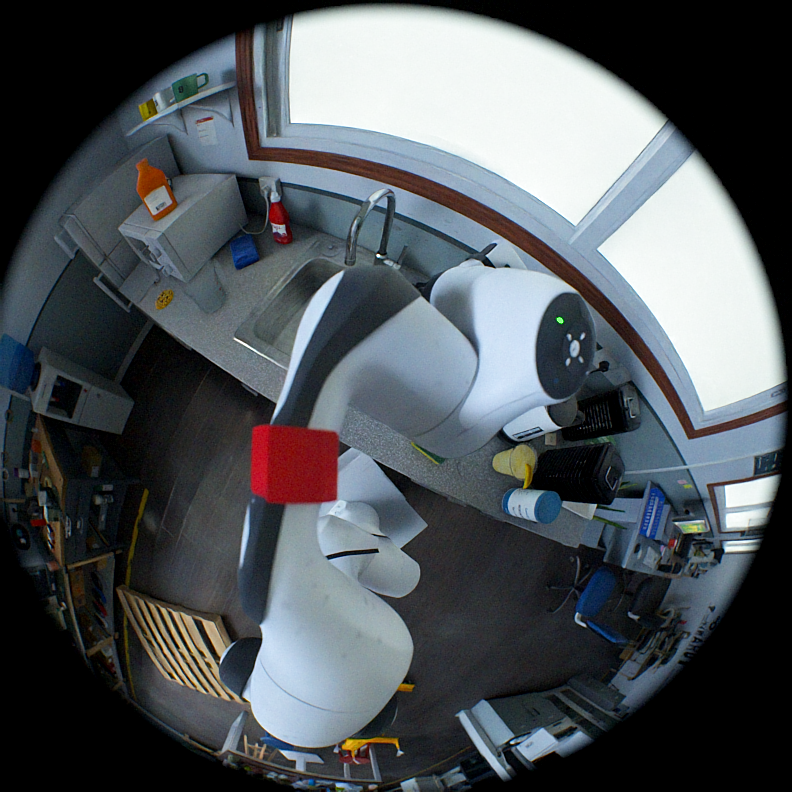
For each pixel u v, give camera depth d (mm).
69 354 702
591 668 1153
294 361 146
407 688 1032
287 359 669
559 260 478
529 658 1250
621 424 494
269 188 612
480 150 360
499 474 683
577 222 395
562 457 581
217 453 1396
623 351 571
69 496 504
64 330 592
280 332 854
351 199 619
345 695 73
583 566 1539
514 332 132
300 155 471
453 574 1426
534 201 414
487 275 171
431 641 1270
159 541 1150
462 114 278
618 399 493
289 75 200
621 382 646
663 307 360
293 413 121
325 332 133
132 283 642
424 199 532
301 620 91
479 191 439
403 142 409
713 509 558
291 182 603
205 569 1183
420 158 444
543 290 119
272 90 246
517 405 151
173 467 1312
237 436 1442
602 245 379
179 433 1372
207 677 810
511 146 310
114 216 381
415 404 164
